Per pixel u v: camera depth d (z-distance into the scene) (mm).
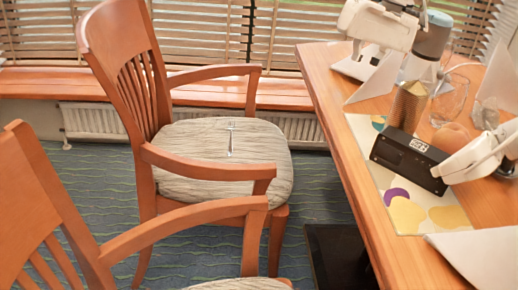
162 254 1367
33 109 1722
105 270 642
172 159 839
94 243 608
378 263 549
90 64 698
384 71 911
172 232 714
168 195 1006
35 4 1555
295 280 1329
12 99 1676
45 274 519
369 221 603
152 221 686
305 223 1555
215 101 1654
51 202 531
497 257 462
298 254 1423
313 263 1346
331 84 1003
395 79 975
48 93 1580
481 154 521
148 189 982
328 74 1053
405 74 1016
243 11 1649
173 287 1262
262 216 746
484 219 625
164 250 1382
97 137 1758
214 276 1313
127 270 1296
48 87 1621
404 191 668
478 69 1230
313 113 1745
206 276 1310
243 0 1630
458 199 665
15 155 475
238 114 1720
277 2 1607
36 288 496
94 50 791
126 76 1006
